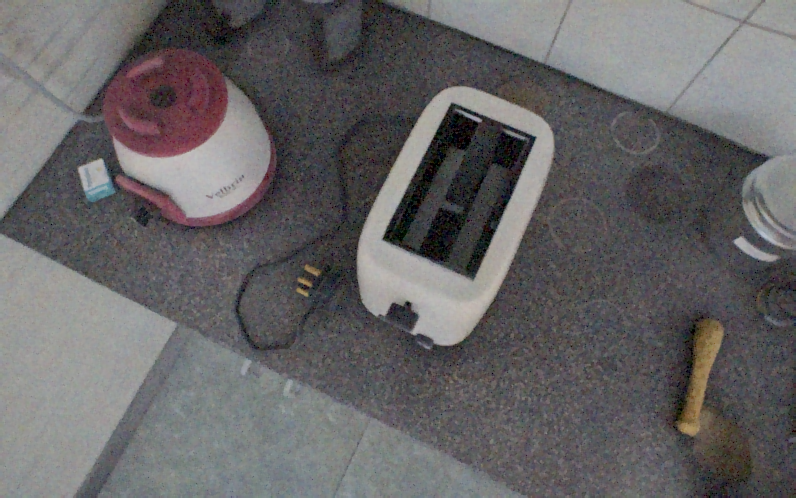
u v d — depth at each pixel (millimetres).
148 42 856
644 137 818
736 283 748
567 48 805
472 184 577
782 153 796
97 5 765
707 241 756
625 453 675
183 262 742
